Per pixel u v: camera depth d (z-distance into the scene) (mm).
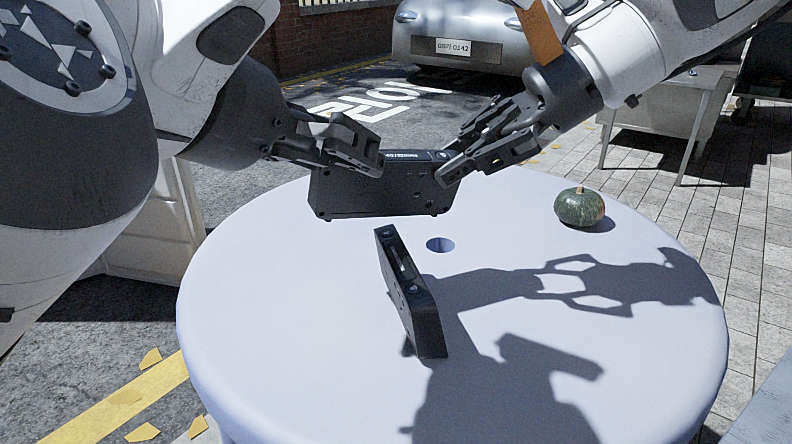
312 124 301
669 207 2194
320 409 414
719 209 2173
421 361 462
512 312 526
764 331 1462
